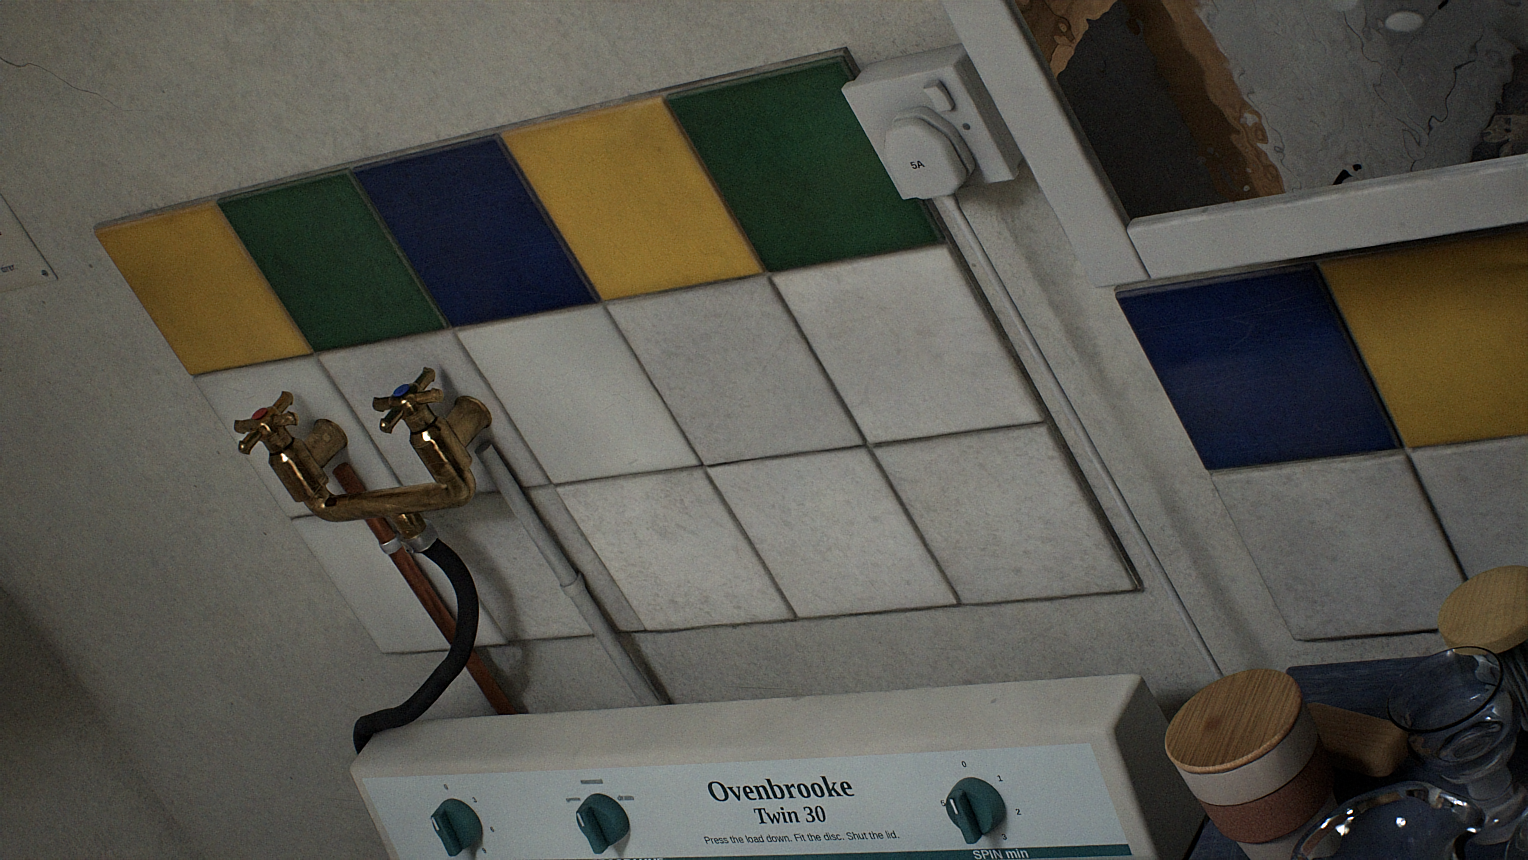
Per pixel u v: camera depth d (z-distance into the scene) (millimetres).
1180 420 2089
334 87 2266
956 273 2094
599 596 2497
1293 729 1921
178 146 2389
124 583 2825
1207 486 2132
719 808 2390
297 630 2743
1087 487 2180
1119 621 2259
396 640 2664
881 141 2015
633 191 2182
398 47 2209
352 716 2793
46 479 2774
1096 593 2251
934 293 2115
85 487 2753
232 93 2321
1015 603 2297
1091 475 2176
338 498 2484
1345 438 2032
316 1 2216
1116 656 2285
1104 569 2215
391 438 2486
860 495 2280
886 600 2343
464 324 2355
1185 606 2218
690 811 2409
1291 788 1930
